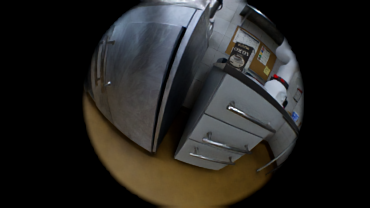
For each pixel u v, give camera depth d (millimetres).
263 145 1193
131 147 502
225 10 545
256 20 464
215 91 298
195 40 234
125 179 264
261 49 653
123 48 187
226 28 661
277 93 286
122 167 327
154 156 545
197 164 525
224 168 650
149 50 185
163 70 204
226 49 757
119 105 302
